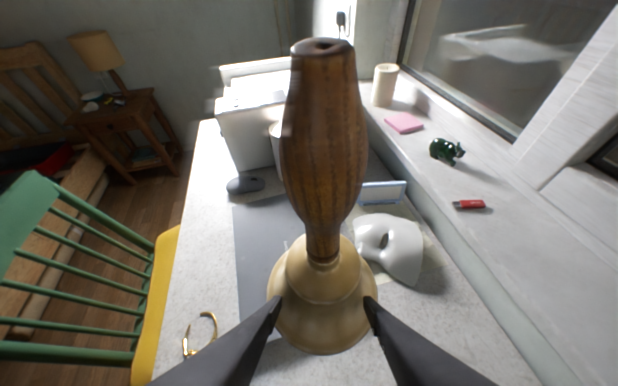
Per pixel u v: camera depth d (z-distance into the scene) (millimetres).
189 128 1948
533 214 408
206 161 748
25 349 415
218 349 79
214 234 550
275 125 580
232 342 83
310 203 62
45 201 551
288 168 57
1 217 461
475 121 532
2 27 1281
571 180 342
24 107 1571
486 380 62
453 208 428
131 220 1557
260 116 575
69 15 1308
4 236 459
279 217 545
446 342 378
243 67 776
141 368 578
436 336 384
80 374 985
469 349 369
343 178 55
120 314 1144
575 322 293
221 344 82
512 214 411
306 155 51
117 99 1527
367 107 708
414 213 559
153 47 1500
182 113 1845
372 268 470
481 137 498
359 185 63
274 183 659
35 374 994
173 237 837
